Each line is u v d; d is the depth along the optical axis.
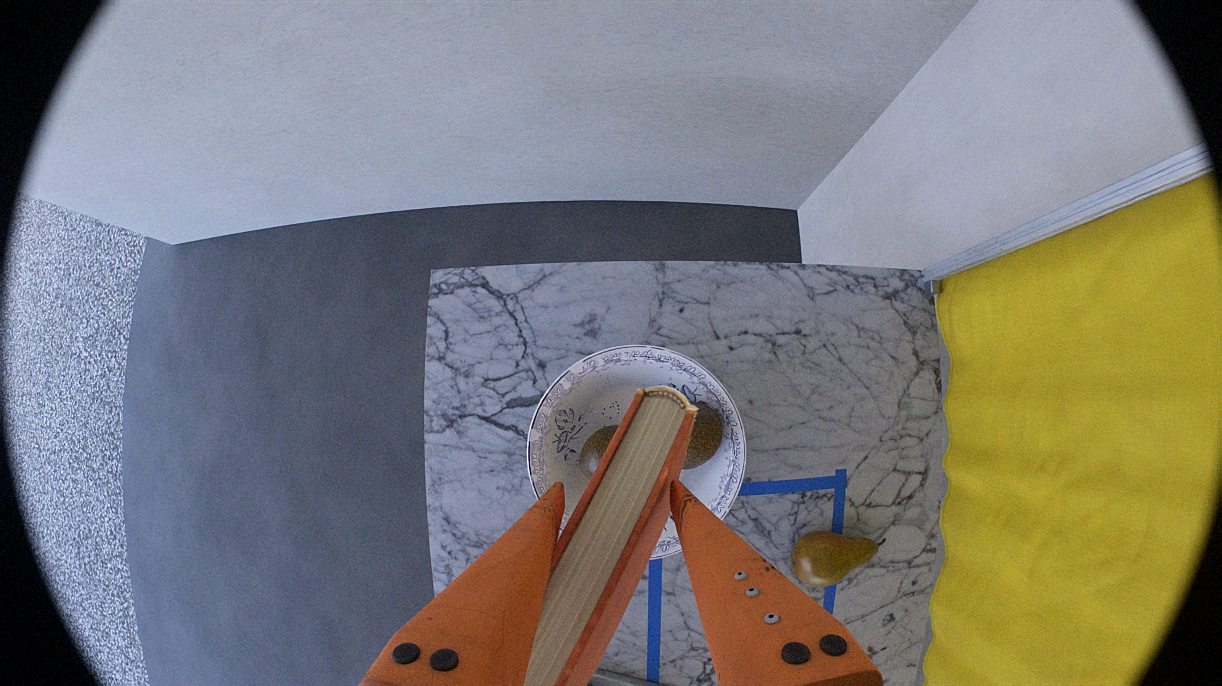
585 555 0.116
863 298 0.498
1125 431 0.210
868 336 0.492
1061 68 0.284
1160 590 0.153
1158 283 0.181
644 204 1.275
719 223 1.260
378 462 1.206
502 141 0.923
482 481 0.487
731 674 0.057
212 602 1.150
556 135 0.906
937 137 0.547
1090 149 0.273
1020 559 0.307
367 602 1.147
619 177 1.116
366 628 1.135
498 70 0.669
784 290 0.503
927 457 0.469
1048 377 0.307
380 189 1.125
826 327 0.495
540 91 0.741
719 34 0.571
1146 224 0.186
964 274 0.441
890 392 0.482
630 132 0.892
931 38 0.477
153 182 0.821
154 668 1.102
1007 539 0.331
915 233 0.647
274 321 1.281
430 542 0.479
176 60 0.447
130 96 0.483
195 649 1.120
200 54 0.456
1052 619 0.253
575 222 1.275
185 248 1.353
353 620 1.139
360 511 1.188
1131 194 0.184
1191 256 0.151
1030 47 0.318
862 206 0.838
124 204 0.901
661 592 0.463
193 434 1.242
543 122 0.851
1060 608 0.248
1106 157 0.256
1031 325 0.329
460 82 0.693
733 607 0.064
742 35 0.567
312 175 0.982
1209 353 0.144
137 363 1.297
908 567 0.451
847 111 0.724
